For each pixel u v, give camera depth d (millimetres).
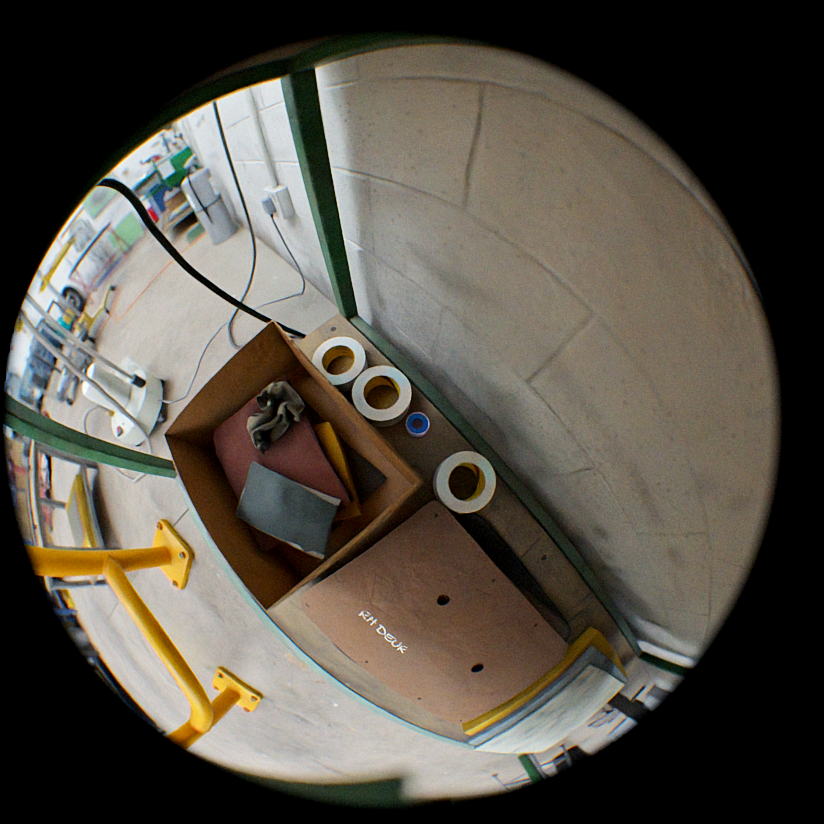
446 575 446
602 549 442
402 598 437
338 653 423
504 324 340
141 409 643
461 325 431
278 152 328
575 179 101
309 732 398
